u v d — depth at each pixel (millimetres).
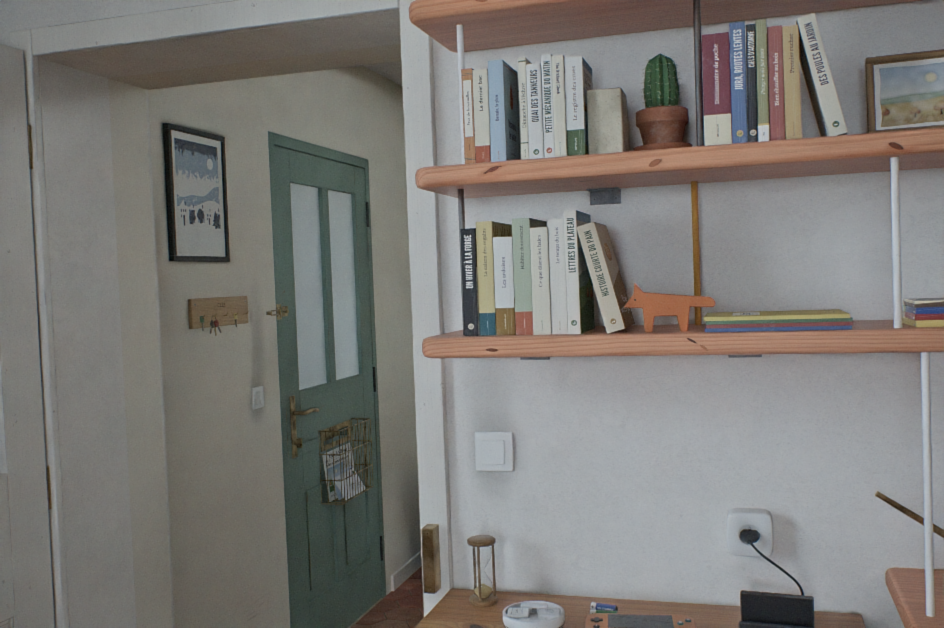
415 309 1910
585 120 1600
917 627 1405
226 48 2158
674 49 1759
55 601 2206
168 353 2965
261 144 3568
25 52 2159
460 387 1913
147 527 2518
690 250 1768
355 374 4413
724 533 1774
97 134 2365
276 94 3692
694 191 1702
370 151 4599
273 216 3643
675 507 1798
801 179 1705
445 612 1779
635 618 1649
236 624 3309
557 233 1601
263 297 3552
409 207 1904
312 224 4019
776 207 1719
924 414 1431
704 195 1756
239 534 3344
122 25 2080
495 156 1632
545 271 1607
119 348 2425
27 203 2149
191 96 3125
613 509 1833
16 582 2092
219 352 3249
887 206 1665
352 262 4413
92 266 2334
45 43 2141
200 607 3098
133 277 2488
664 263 1783
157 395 2575
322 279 4094
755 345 1483
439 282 1898
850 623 1647
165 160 2965
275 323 3636
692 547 1792
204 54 2205
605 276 1577
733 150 1479
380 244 4693
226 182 3281
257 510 3469
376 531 4556
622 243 1804
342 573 4171
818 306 1706
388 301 4777
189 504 3053
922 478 1669
